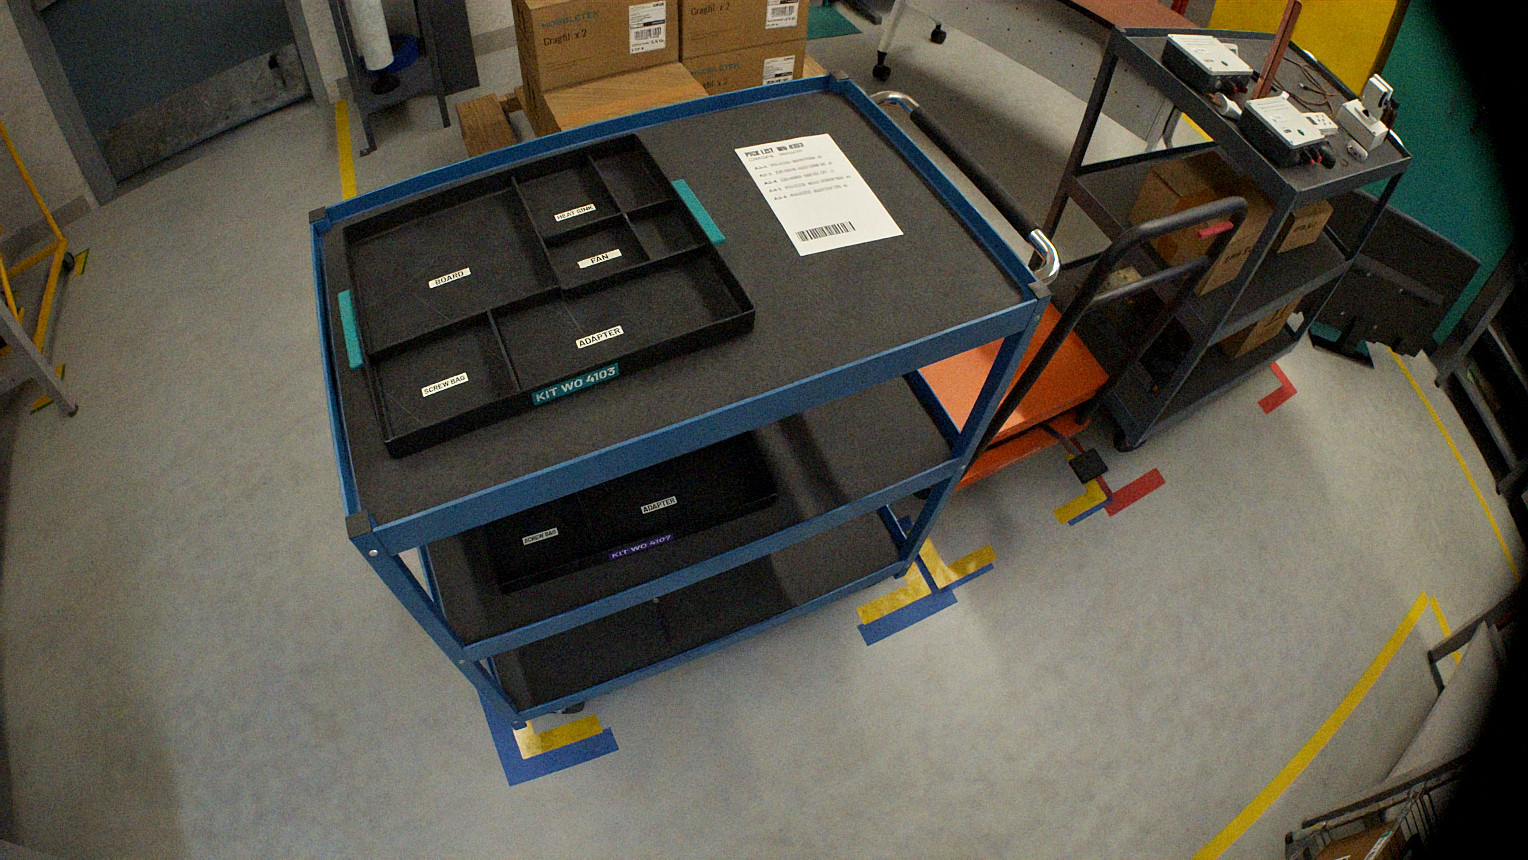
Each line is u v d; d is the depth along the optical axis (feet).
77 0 6.072
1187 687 4.757
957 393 5.051
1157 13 6.037
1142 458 5.896
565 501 3.643
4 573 5.150
